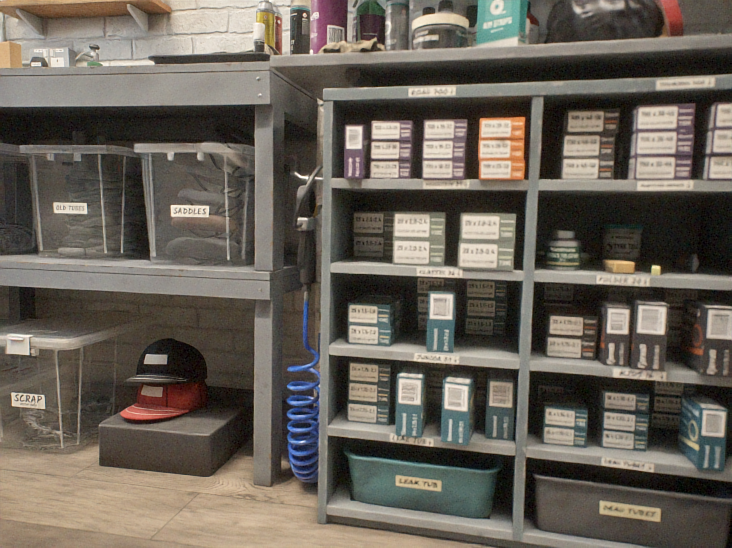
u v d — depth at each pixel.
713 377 1.017
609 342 1.053
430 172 1.085
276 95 1.287
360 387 1.201
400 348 1.153
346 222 1.260
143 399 1.515
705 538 1.055
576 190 1.043
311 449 1.282
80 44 2.025
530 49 1.033
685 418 1.082
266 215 1.297
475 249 1.081
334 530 1.179
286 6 1.856
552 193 1.197
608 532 1.092
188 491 1.330
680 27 1.032
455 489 1.153
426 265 1.127
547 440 1.115
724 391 1.144
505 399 1.121
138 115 1.904
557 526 1.111
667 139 1.003
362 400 1.203
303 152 1.886
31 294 2.086
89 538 1.142
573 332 1.096
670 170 1.007
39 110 1.868
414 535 1.167
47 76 1.360
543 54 1.029
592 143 1.054
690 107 0.991
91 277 1.388
